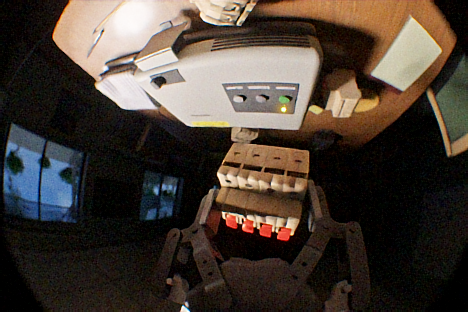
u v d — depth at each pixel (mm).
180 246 106
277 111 272
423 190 951
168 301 1051
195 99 270
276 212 109
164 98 272
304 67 158
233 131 571
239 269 75
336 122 451
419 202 990
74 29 115
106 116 1727
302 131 577
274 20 178
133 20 166
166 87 235
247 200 121
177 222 3762
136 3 131
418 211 966
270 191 117
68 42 139
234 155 134
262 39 156
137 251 1975
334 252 2890
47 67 549
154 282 71
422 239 686
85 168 1484
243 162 127
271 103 250
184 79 212
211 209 120
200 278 1741
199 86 229
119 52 241
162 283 71
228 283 69
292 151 126
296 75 175
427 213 755
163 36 172
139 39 217
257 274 70
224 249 3111
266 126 347
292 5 143
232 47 161
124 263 1457
